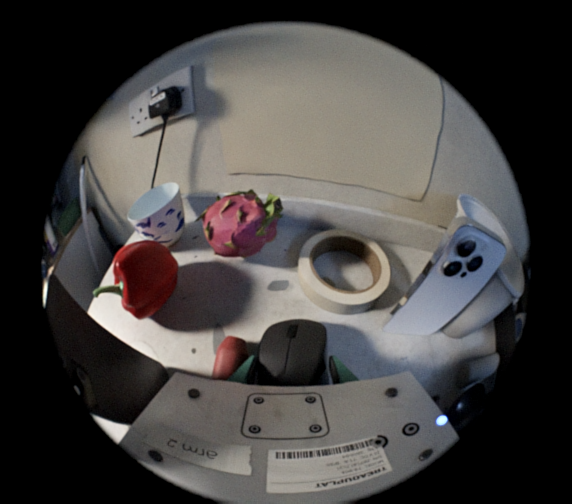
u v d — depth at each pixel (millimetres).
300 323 171
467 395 97
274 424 58
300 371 129
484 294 101
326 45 81
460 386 110
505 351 88
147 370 121
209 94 154
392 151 173
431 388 133
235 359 150
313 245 229
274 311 205
